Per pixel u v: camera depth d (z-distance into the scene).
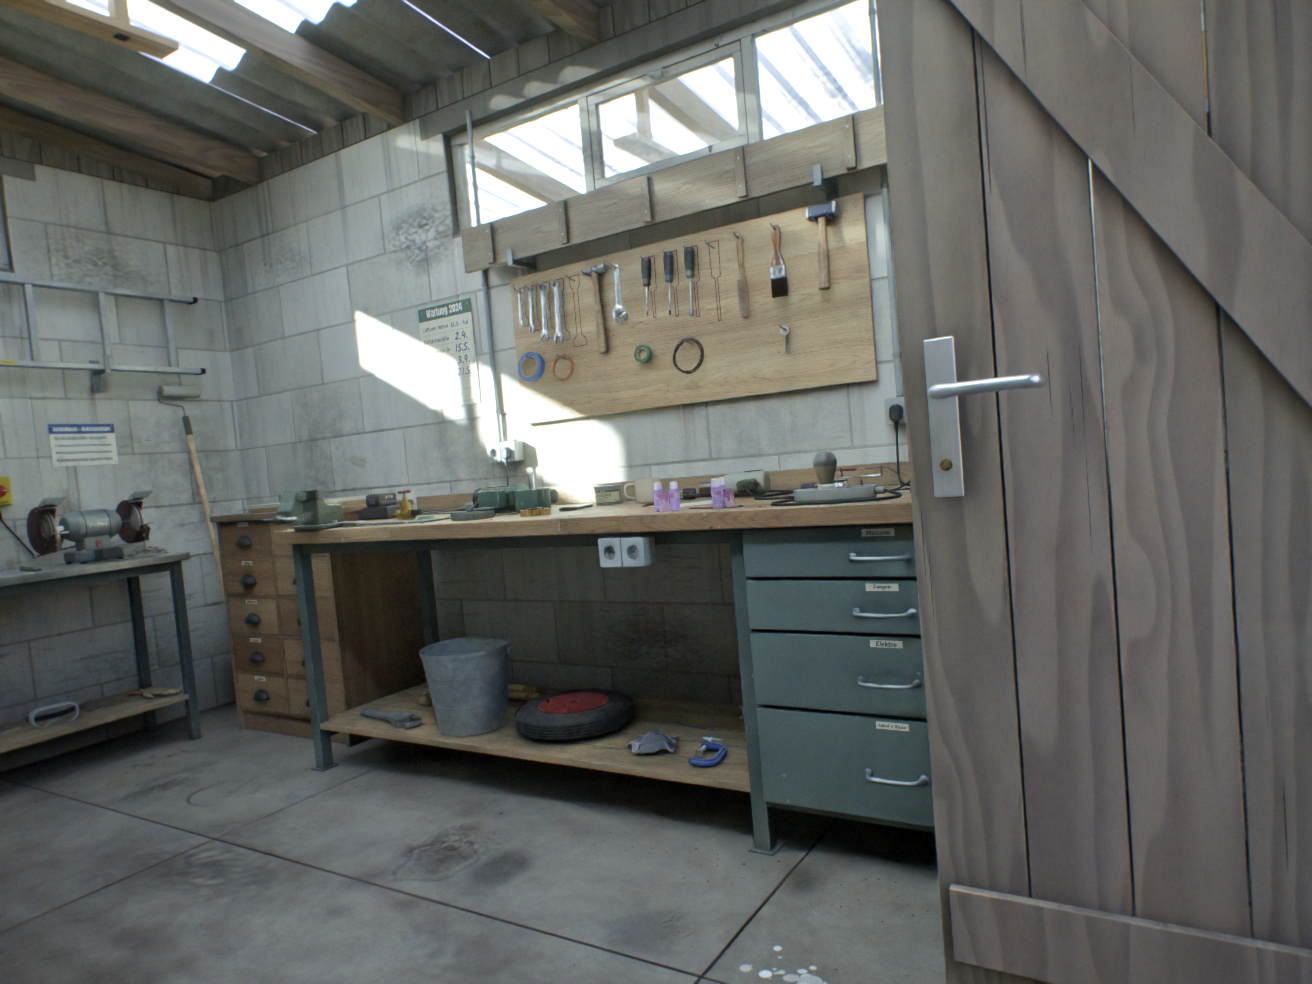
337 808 2.707
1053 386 1.120
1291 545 1.002
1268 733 1.030
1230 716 1.049
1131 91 1.033
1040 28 1.079
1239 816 1.053
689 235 2.854
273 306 4.085
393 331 3.676
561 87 3.103
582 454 3.202
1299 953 1.021
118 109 3.519
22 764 3.468
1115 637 1.108
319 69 3.180
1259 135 0.984
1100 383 1.092
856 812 2.002
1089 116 1.059
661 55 2.924
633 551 2.258
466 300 3.428
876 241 2.555
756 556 2.080
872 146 2.430
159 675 3.938
